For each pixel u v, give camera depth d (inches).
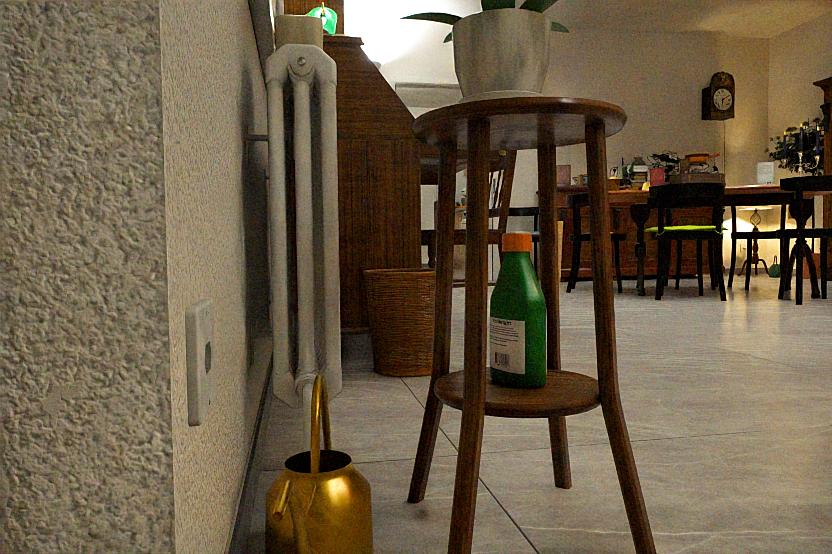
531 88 30.14
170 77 16.06
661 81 264.09
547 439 47.47
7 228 14.46
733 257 198.79
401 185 81.56
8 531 14.72
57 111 14.57
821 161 231.67
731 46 269.71
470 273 28.22
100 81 14.72
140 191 14.98
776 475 39.59
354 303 80.99
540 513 34.49
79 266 14.79
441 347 34.53
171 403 15.33
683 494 36.82
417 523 33.45
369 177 80.72
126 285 15.00
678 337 96.98
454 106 27.74
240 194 35.58
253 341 43.28
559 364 36.18
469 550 27.28
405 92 361.17
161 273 15.14
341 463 29.90
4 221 14.44
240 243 34.93
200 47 21.38
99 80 14.71
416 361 70.30
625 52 260.46
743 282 222.03
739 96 271.40
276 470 41.66
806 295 166.98
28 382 14.68
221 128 27.02
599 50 258.22
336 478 27.03
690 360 78.15
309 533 25.94
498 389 30.98
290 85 37.50
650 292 183.70
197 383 17.54
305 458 29.60
